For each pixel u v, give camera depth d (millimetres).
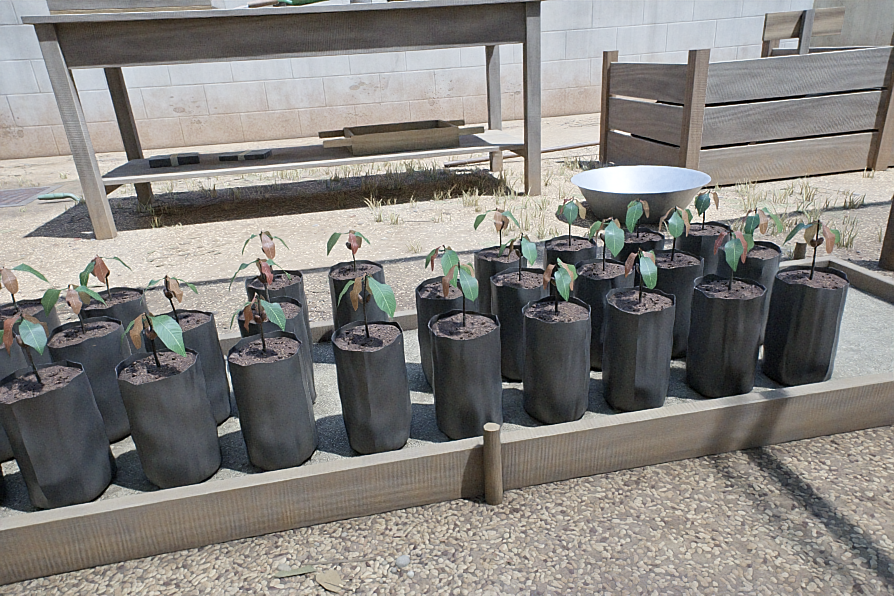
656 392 1024
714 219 2260
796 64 2560
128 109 2915
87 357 991
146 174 2560
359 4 2355
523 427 1027
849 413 1036
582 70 5443
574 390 992
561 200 2668
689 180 2408
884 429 1054
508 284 1128
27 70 4674
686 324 1181
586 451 962
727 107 2570
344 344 934
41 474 867
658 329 979
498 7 2481
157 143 5012
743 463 991
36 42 4622
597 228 1159
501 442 926
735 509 898
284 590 810
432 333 946
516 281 1136
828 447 1017
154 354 891
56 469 870
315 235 2382
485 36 2511
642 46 5468
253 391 890
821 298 1014
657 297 1031
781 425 1018
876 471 959
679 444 992
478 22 2487
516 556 838
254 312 1075
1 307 1165
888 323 1303
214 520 879
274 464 938
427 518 915
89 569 867
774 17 2495
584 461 968
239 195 3083
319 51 2414
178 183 3552
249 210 2836
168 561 870
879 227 2056
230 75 4933
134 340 863
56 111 4803
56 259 2275
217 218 2727
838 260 1545
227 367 1292
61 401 853
